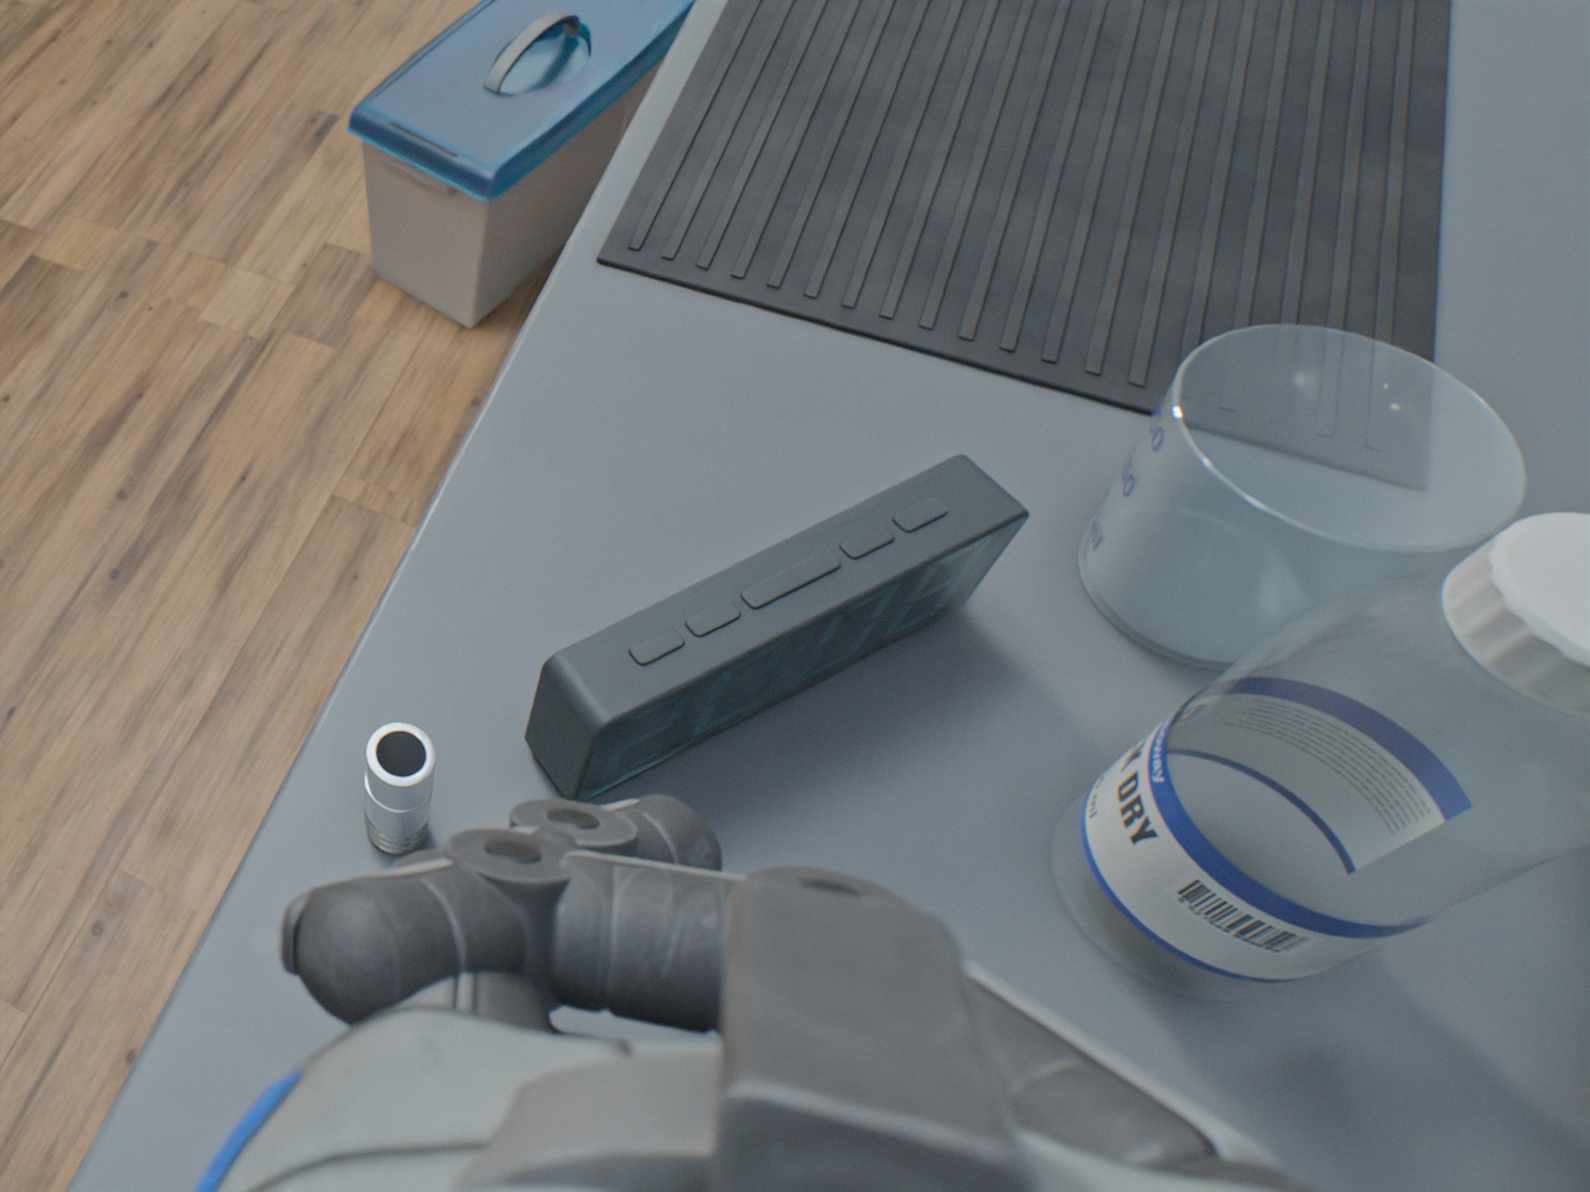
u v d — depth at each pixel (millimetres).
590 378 511
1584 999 342
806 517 460
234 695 1410
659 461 483
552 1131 86
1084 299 496
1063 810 389
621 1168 81
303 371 1671
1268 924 311
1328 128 530
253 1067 378
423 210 1574
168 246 1846
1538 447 437
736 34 616
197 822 1330
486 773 421
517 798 415
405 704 439
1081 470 456
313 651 1428
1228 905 315
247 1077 377
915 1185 65
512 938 146
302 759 433
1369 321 472
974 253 517
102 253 1857
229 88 2042
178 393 1679
